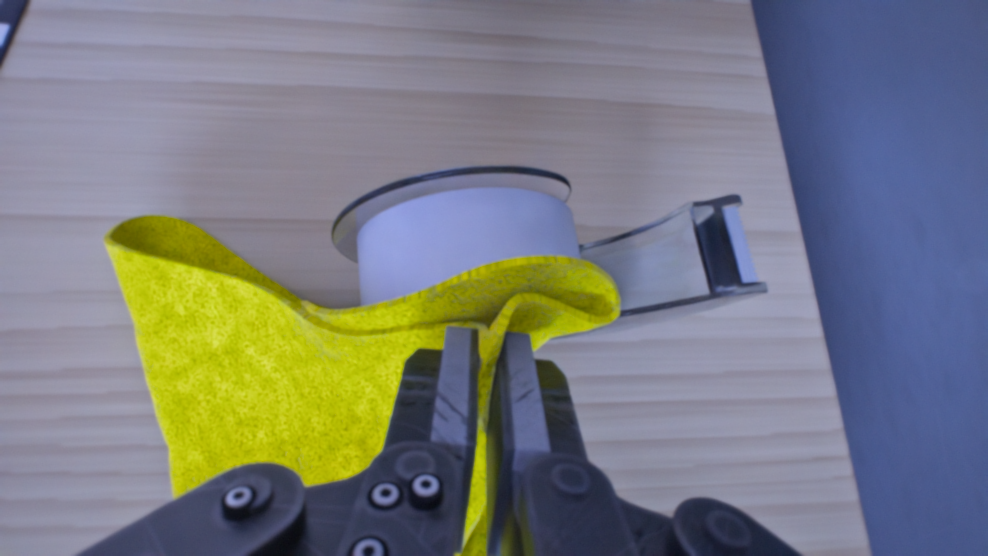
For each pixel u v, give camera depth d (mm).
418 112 214
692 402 192
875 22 251
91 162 191
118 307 178
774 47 325
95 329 175
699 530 61
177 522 54
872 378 252
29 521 156
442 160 209
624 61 234
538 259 97
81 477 161
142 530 52
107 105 199
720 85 237
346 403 138
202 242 185
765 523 182
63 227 183
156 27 211
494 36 230
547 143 217
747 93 238
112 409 168
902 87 236
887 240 244
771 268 212
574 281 106
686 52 240
